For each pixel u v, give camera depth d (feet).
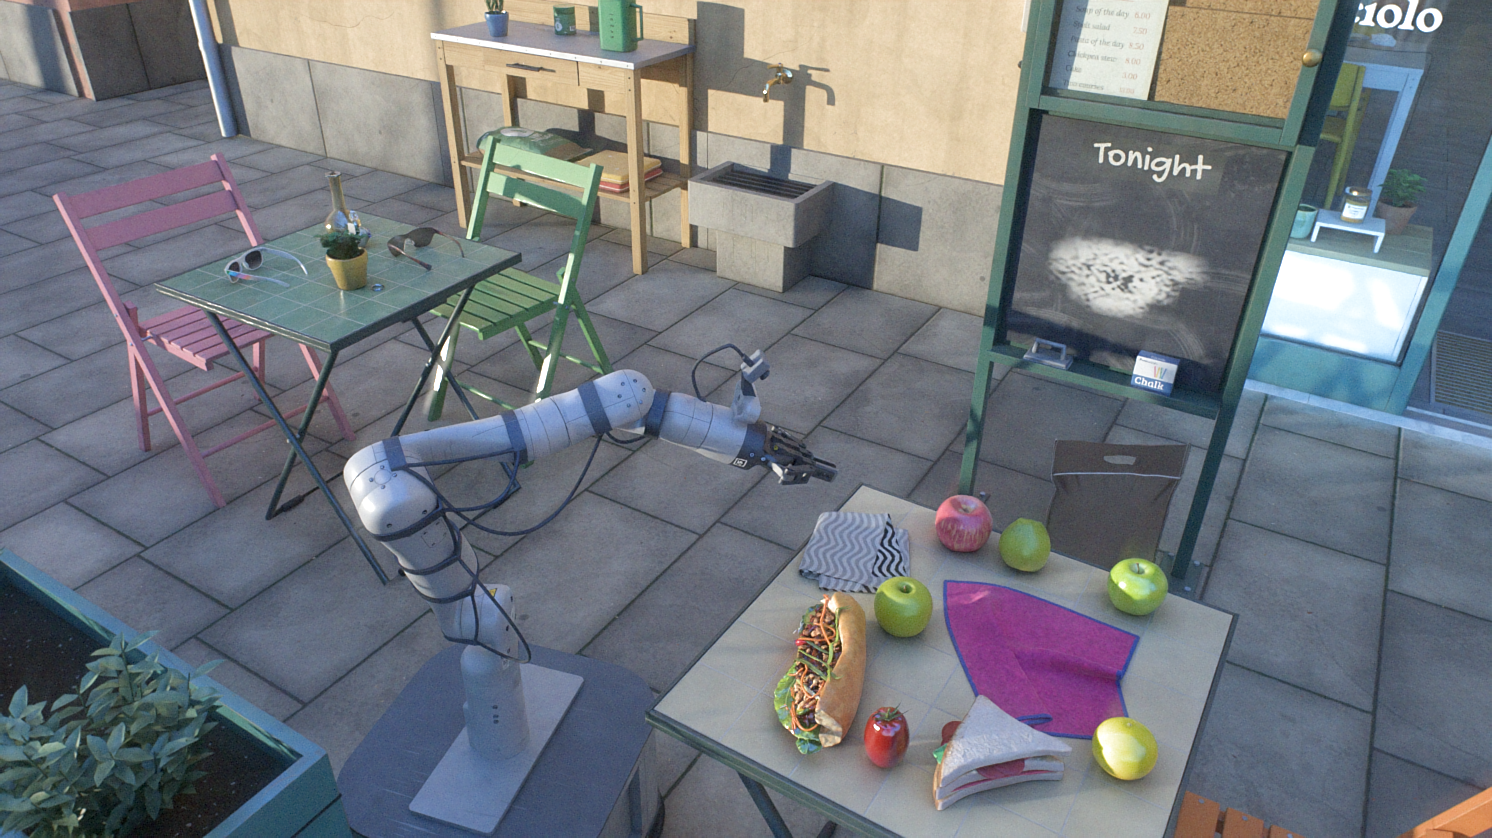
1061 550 8.189
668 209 14.770
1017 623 4.616
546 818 5.302
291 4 17.190
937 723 4.113
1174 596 4.799
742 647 4.469
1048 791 3.833
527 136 14.591
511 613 5.193
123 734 3.911
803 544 5.097
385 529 3.930
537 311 9.515
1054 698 4.228
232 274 7.621
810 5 12.372
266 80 18.266
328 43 17.134
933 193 12.506
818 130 13.058
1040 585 4.855
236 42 18.394
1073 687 4.283
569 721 5.867
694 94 13.796
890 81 12.266
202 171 9.341
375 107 17.074
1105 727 3.865
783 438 4.741
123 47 21.725
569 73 13.032
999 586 4.835
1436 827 4.400
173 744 3.934
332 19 16.830
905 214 12.828
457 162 14.823
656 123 14.223
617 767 5.591
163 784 4.106
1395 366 10.780
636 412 4.322
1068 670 4.338
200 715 4.018
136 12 21.752
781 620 4.621
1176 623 4.639
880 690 4.263
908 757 3.963
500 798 5.366
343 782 5.477
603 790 5.459
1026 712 4.119
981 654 4.431
